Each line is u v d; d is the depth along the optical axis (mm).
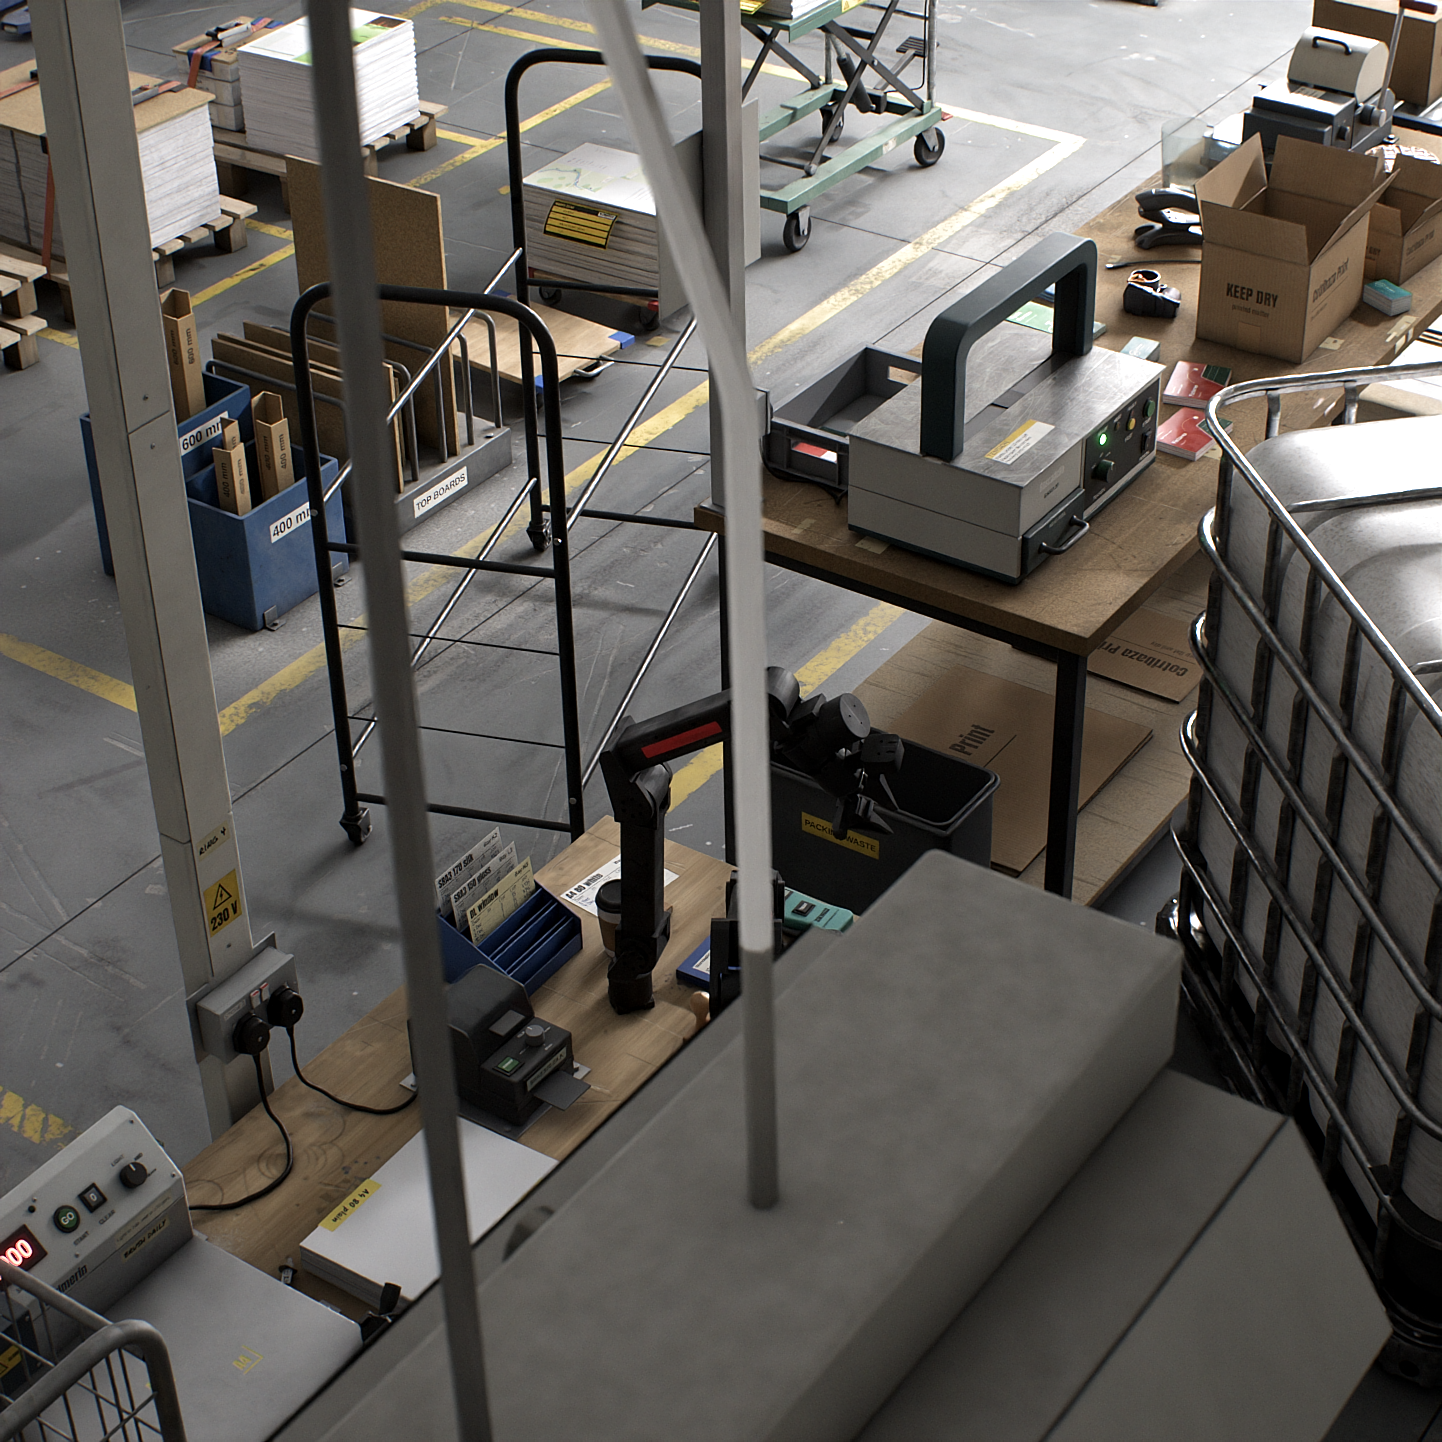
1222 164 5370
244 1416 3170
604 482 6789
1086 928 818
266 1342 3267
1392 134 6331
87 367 3051
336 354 6449
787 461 4988
